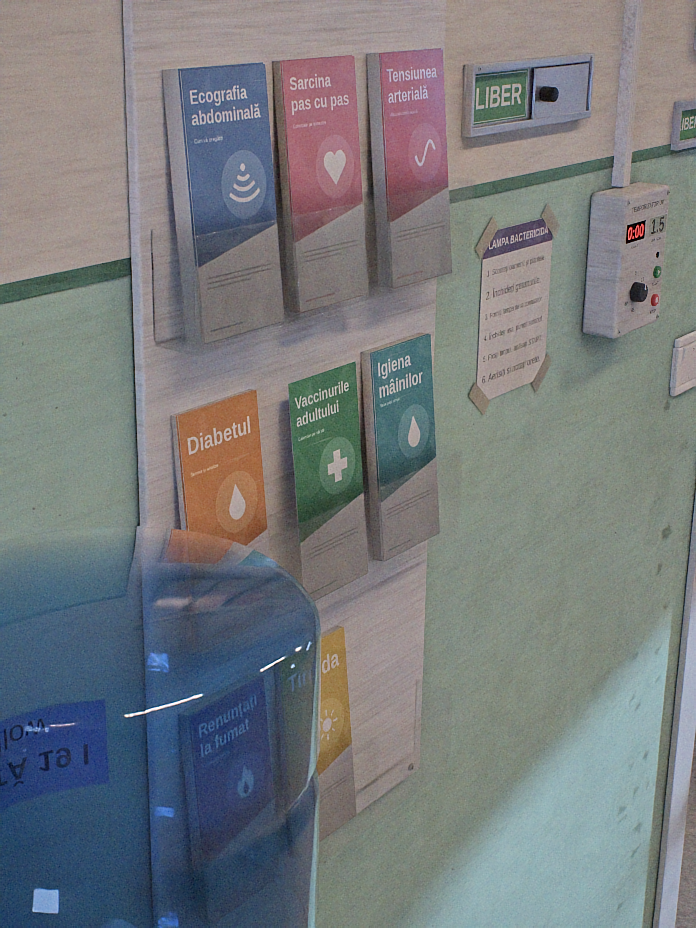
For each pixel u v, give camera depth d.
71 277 1.118
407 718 1.639
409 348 1.463
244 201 1.198
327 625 1.474
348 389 1.385
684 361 2.045
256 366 1.299
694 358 2.071
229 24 1.181
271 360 1.314
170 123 1.141
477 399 1.634
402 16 1.360
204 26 1.159
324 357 1.375
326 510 1.380
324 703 1.473
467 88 1.481
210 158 1.161
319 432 1.358
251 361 1.292
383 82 1.330
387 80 1.334
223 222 1.181
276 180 1.267
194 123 1.142
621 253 1.743
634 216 1.747
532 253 1.664
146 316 1.176
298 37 1.251
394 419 1.457
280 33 1.232
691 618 2.265
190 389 1.236
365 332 1.419
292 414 1.323
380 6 1.331
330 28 1.282
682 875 2.963
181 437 1.227
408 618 1.595
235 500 1.291
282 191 1.259
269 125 1.211
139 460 1.215
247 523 1.307
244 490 1.299
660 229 1.810
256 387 1.305
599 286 1.769
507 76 1.539
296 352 1.340
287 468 1.366
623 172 1.769
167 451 1.229
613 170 1.776
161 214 1.165
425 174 1.399
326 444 1.368
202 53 1.163
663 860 2.403
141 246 1.155
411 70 1.361
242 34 1.195
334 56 1.281
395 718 1.618
